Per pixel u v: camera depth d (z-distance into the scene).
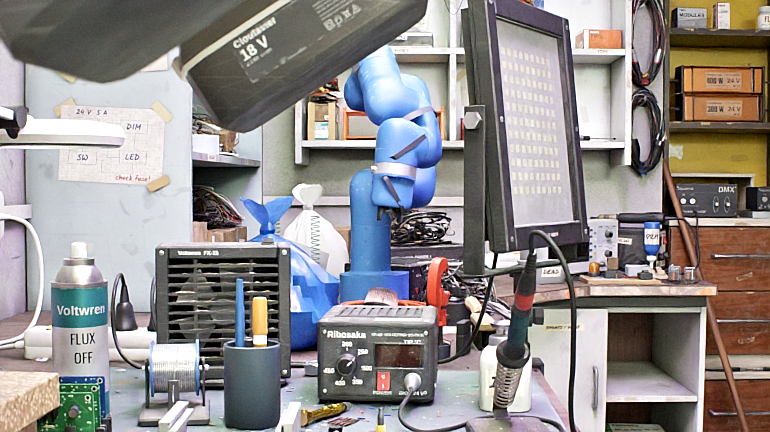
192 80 0.418
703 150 3.444
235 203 2.783
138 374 1.272
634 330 3.004
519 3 1.212
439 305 1.372
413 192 1.906
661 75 3.002
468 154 1.139
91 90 1.874
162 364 1.033
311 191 2.358
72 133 1.090
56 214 1.887
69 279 1.003
